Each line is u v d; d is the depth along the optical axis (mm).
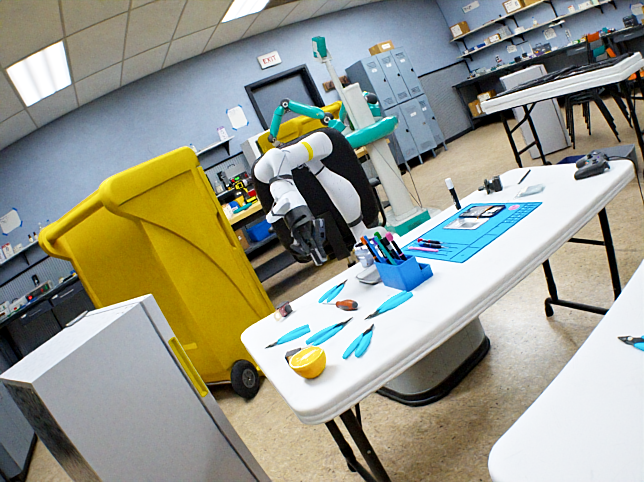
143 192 1999
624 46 4982
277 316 1320
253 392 2235
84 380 969
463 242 1199
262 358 1079
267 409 2064
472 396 1512
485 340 1723
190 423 1192
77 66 3706
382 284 1193
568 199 1123
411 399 1615
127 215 1909
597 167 1161
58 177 4835
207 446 1214
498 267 965
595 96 3330
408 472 1298
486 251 1077
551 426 476
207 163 5740
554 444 447
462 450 1281
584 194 1098
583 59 5781
